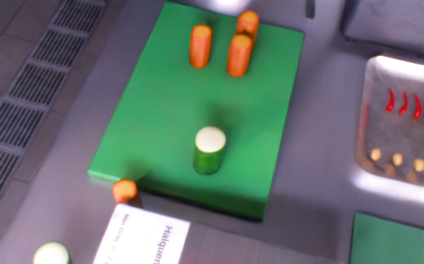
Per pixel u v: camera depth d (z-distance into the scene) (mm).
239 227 743
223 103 842
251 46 835
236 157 786
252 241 633
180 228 647
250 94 856
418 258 724
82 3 2167
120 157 773
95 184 767
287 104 849
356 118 867
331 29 982
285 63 900
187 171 767
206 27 841
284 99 855
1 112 1833
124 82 878
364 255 722
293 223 752
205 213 752
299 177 796
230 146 796
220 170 771
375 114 873
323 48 953
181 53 897
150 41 908
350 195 784
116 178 754
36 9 2134
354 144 837
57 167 779
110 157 772
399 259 722
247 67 870
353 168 811
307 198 777
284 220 754
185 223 651
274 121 828
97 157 770
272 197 774
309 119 860
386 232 744
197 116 824
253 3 1009
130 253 625
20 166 1721
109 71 890
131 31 946
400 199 786
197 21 944
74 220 733
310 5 1007
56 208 742
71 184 764
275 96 857
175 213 749
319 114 867
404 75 922
